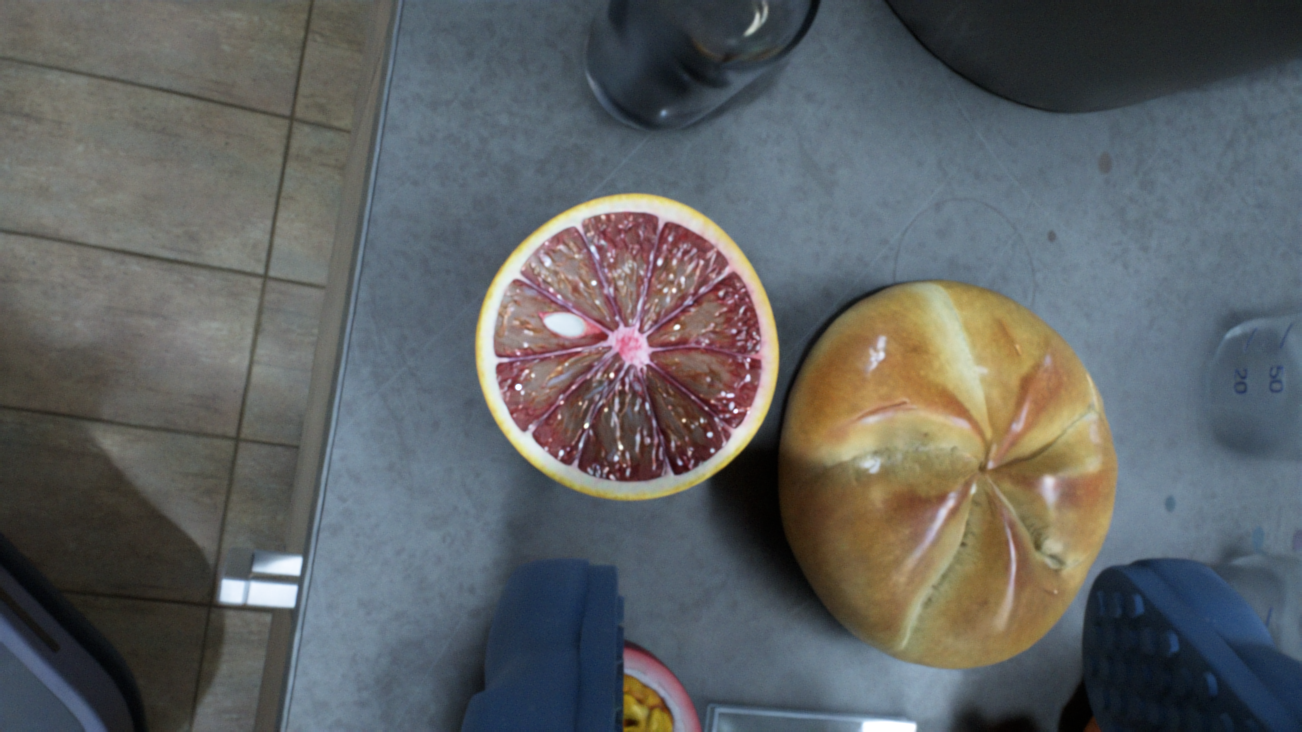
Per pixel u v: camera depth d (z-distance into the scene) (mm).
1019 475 289
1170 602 119
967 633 290
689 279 261
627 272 258
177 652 1078
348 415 273
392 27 286
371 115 675
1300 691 100
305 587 269
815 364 293
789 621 312
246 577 409
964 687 330
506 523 285
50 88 1056
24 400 1040
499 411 253
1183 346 363
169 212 1090
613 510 295
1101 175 354
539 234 254
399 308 278
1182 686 111
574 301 255
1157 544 357
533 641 112
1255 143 378
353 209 715
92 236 1065
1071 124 351
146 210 1083
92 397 1061
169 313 1087
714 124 309
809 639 314
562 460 256
